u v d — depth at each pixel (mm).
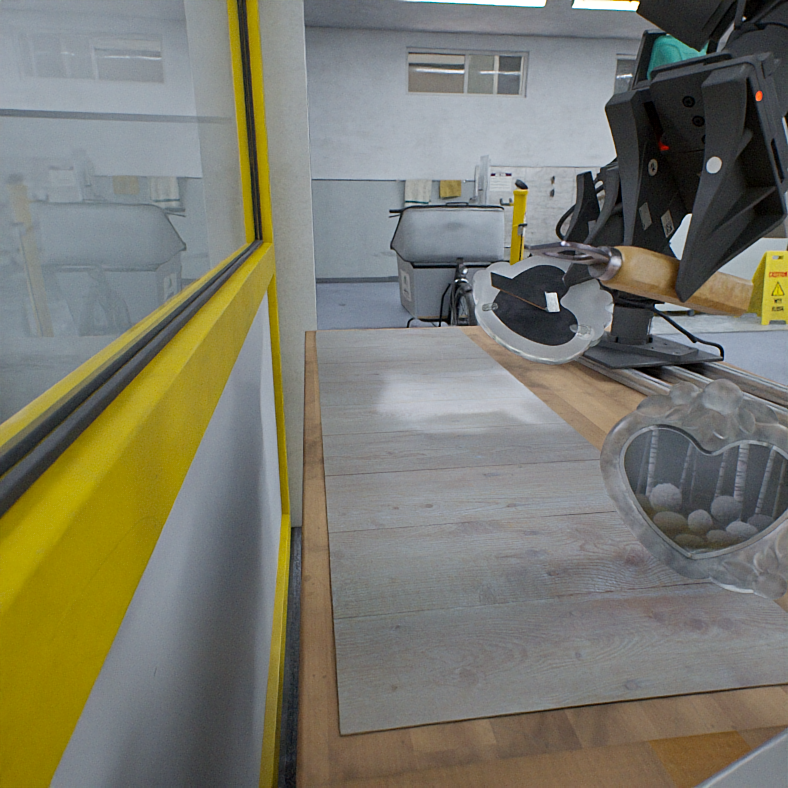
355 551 449
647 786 271
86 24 1450
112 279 1637
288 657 1412
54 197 1554
